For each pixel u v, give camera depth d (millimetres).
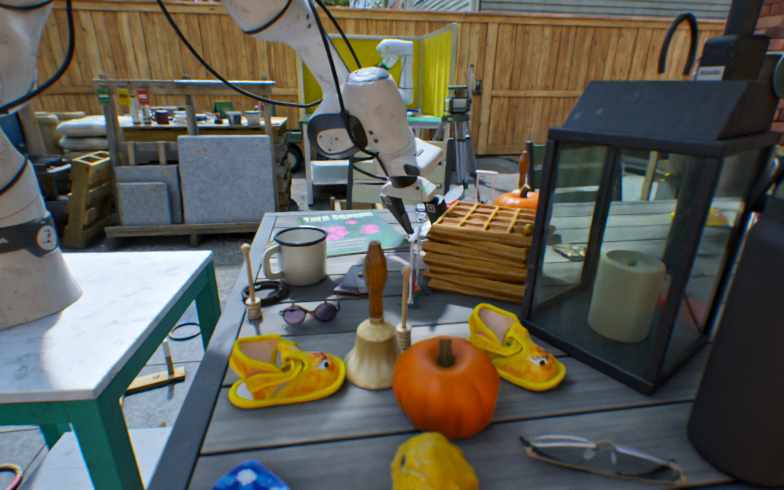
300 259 666
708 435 360
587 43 6231
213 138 2777
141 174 2823
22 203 583
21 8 504
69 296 652
